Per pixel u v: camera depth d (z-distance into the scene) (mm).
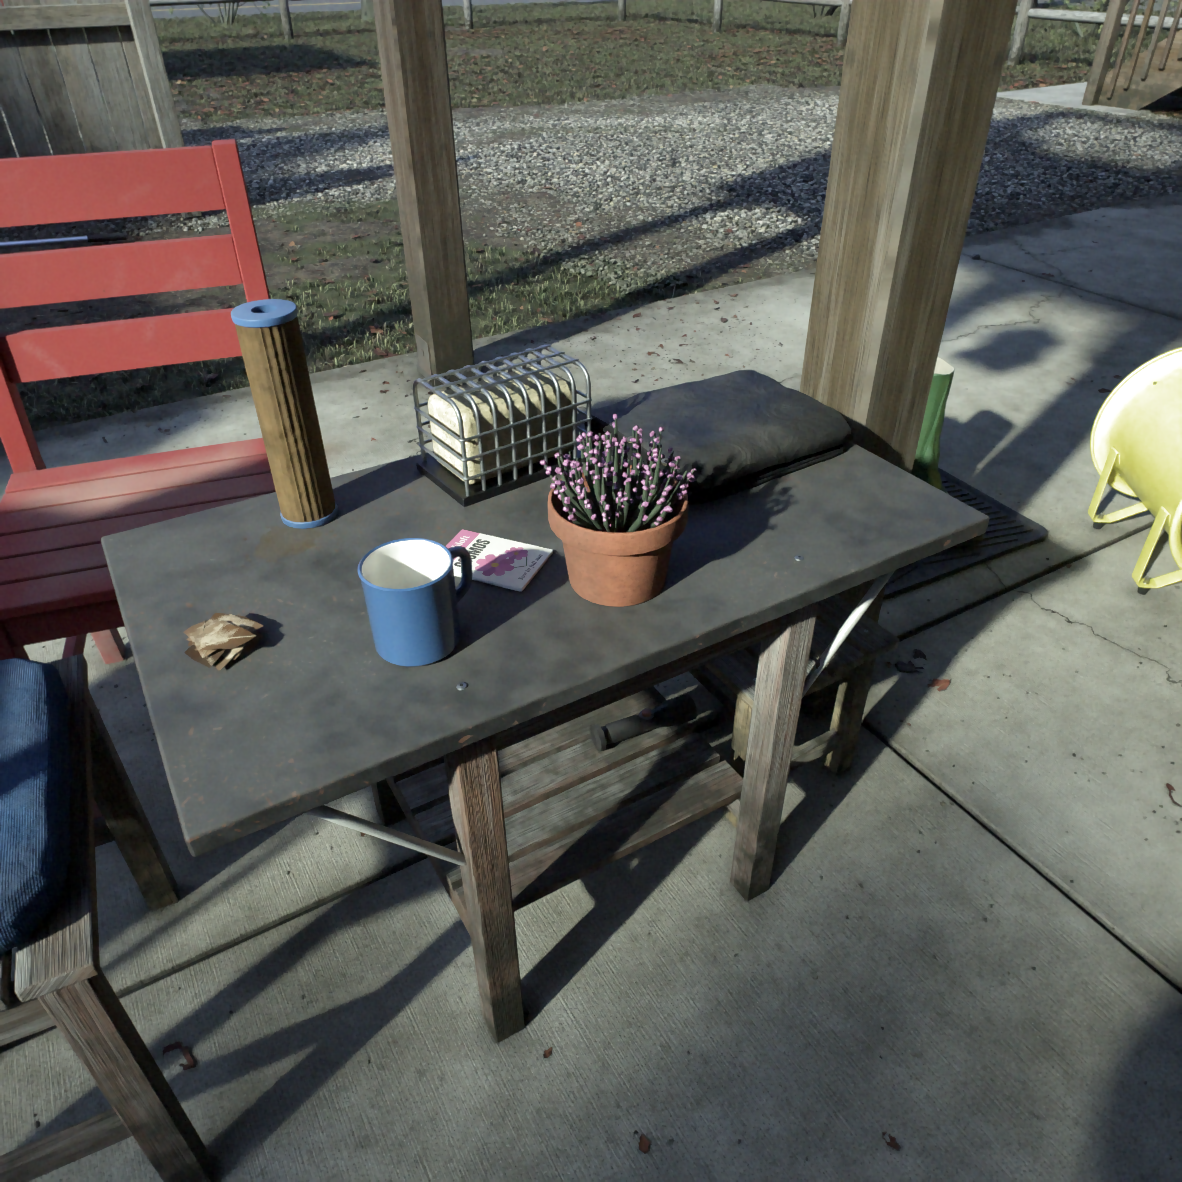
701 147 5983
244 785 723
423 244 2567
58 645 1785
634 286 3619
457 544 998
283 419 957
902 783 1480
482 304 3479
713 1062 1115
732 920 1276
